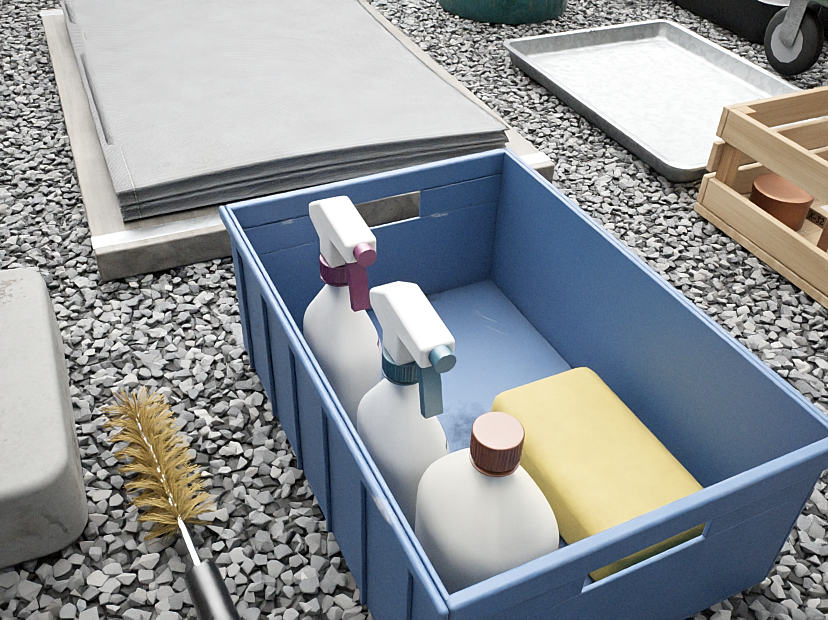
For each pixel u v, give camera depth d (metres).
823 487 0.729
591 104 1.269
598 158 1.218
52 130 1.235
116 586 0.630
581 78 1.428
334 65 1.268
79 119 1.168
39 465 0.612
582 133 1.283
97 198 1.000
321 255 0.684
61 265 0.967
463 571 0.505
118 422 0.713
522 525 0.502
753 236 1.008
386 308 0.567
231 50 1.290
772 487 0.528
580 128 1.297
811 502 0.721
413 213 1.053
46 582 0.630
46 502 0.612
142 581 0.636
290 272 0.819
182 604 0.623
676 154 1.212
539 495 0.525
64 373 0.768
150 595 0.625
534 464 0.672
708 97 1.379
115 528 0.675
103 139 1.059
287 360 0.664
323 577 0.648
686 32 1.539
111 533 0.671
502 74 1.447
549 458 0.662
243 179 0.987
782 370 0.850
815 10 1.408
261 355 0.769
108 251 0.913
